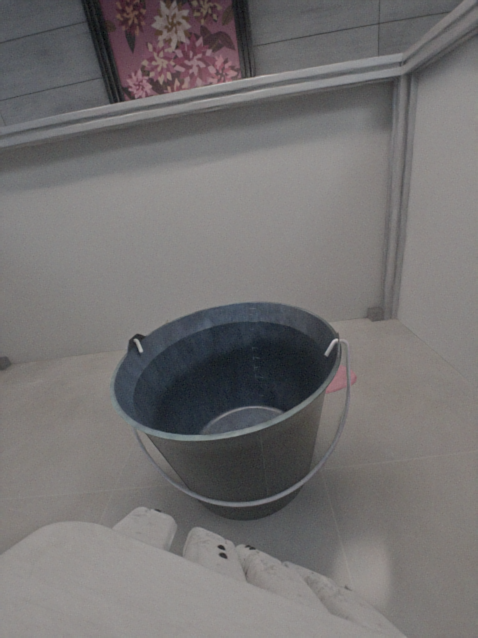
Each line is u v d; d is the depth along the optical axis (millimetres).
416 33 1114
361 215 746
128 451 530
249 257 793
